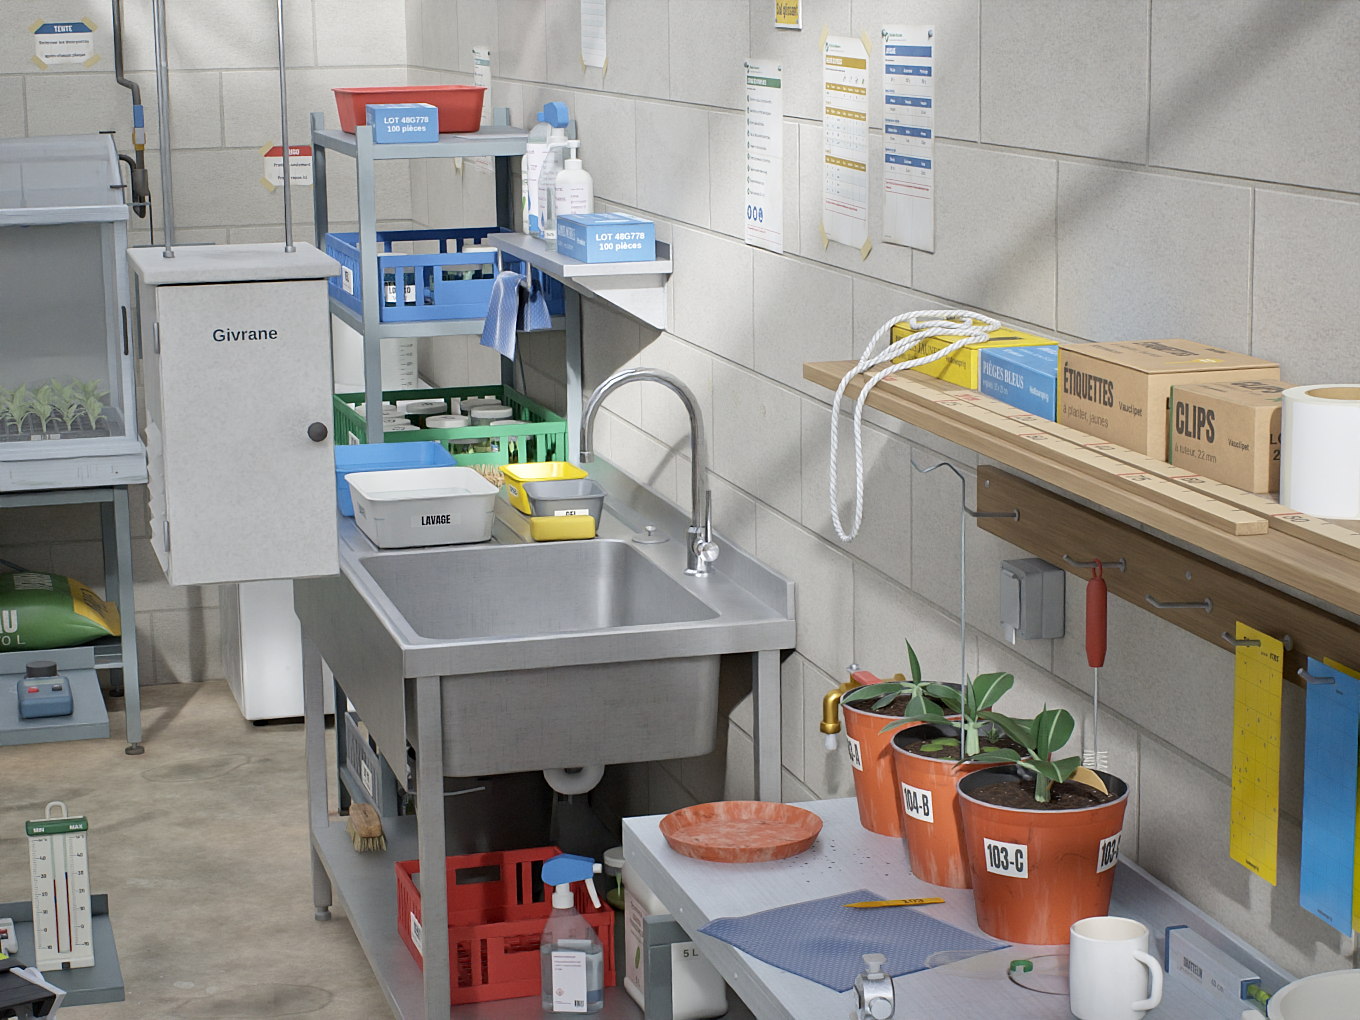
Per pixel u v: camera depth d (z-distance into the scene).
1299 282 2.741
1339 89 2.639
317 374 3.674
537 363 6.252
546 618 5.100
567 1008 4.683
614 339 5.527
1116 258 3.161
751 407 4.624
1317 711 2.642
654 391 5.244
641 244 5.037
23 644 7.137
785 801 4.581
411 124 5.686
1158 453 2.750
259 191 7.629
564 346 5.972
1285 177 2.755
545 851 5.163
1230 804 2.967
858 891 3.258
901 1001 2.906
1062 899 3.051
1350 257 2.639
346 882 5.409
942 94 3.665
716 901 3.232
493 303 5.530
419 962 4.922
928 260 3.757
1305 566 2.252
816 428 4.287
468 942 5.037
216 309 3.625
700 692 4.468
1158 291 3.058
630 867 4.713
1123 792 3.116
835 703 3.944
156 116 7.523
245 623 7.198
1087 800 3.108
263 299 3.638
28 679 3.758
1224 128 2.877
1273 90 2.768
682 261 4.988
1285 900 2.857
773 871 3.339
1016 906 3.062
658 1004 3.550
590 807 5.880
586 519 5.096
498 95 6.479
